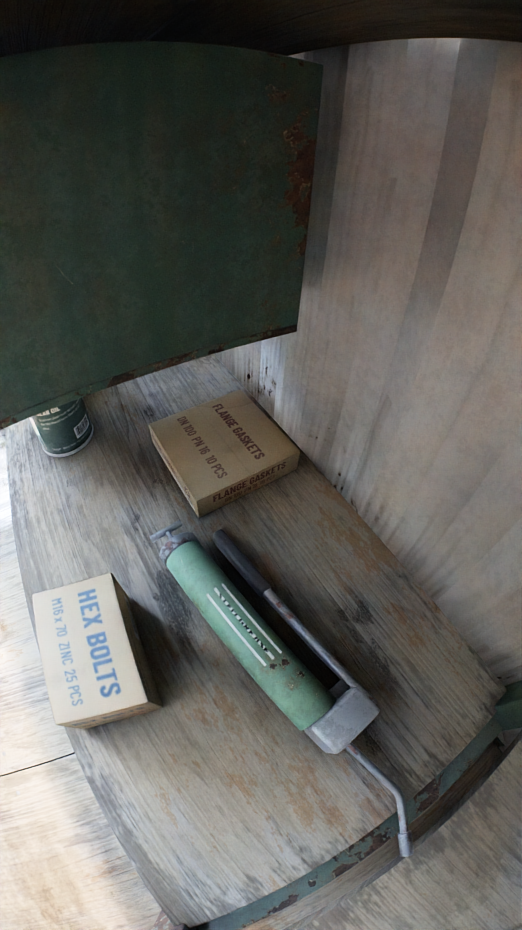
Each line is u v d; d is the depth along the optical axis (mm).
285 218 333
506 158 214
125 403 724
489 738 331
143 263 292
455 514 486
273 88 224
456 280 328
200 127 227
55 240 234
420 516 529
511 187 226
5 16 101
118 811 258
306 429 730
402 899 182
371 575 495
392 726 346
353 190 399
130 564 487
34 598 358
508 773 279
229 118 231
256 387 912
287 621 419
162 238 285
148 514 547
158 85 184
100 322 307
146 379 783
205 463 566
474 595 471
